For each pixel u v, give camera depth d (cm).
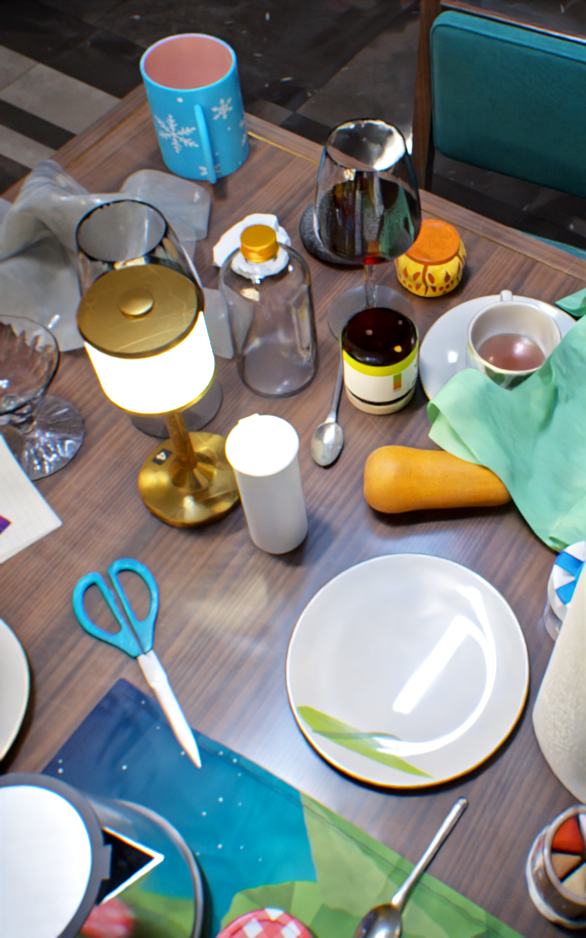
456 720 76.7
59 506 86.6
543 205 218.1
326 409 93.9
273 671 79.1
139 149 113.1
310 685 77.5
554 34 123.3
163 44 105.7
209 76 110.4
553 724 70.5
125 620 80.9
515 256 106.5
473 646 80.2
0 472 87.3
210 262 103.8
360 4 257.4
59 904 50.4
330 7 256.0
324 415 93.5
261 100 233.5
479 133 137.6
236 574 83.8
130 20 248.6
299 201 109.6
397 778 73.5
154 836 61.7
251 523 81.9
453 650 80.0
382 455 84.7
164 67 107.6
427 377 94.5
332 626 80.5
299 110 232.2
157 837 62.2
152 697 77.4
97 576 82.4
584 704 62.7
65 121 225.9
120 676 78.3
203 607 81.9
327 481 89.4
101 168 111.0
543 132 132.7
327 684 77.8
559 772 74.1
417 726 76.4
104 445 90.4
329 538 86.1
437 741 75.7
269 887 70.1
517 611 83.1
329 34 249.5
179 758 74.8
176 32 246.8
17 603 81.3
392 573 83.2
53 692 77.3
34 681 77.7
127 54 240.8
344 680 78.2
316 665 78.5
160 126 106.2
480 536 87.0
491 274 104.8
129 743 75.3
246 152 112.4
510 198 218.8
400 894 69.4
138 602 81.9
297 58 243.3
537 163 138.7
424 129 141.3
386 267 104.7
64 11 249.4
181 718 76.2
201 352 71.8
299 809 73.2
